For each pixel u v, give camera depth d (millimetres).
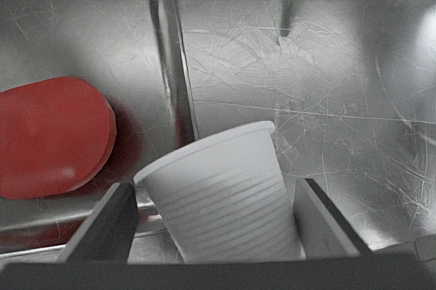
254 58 229
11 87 206
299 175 215
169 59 215
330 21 242
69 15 220
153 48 221
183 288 51
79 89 186
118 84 213
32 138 184
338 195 215
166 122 211
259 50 231
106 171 201
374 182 220
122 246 101
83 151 180
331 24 242
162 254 197
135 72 216
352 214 213
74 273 54
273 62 230
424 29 251
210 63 225
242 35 232
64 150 181
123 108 210
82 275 54
